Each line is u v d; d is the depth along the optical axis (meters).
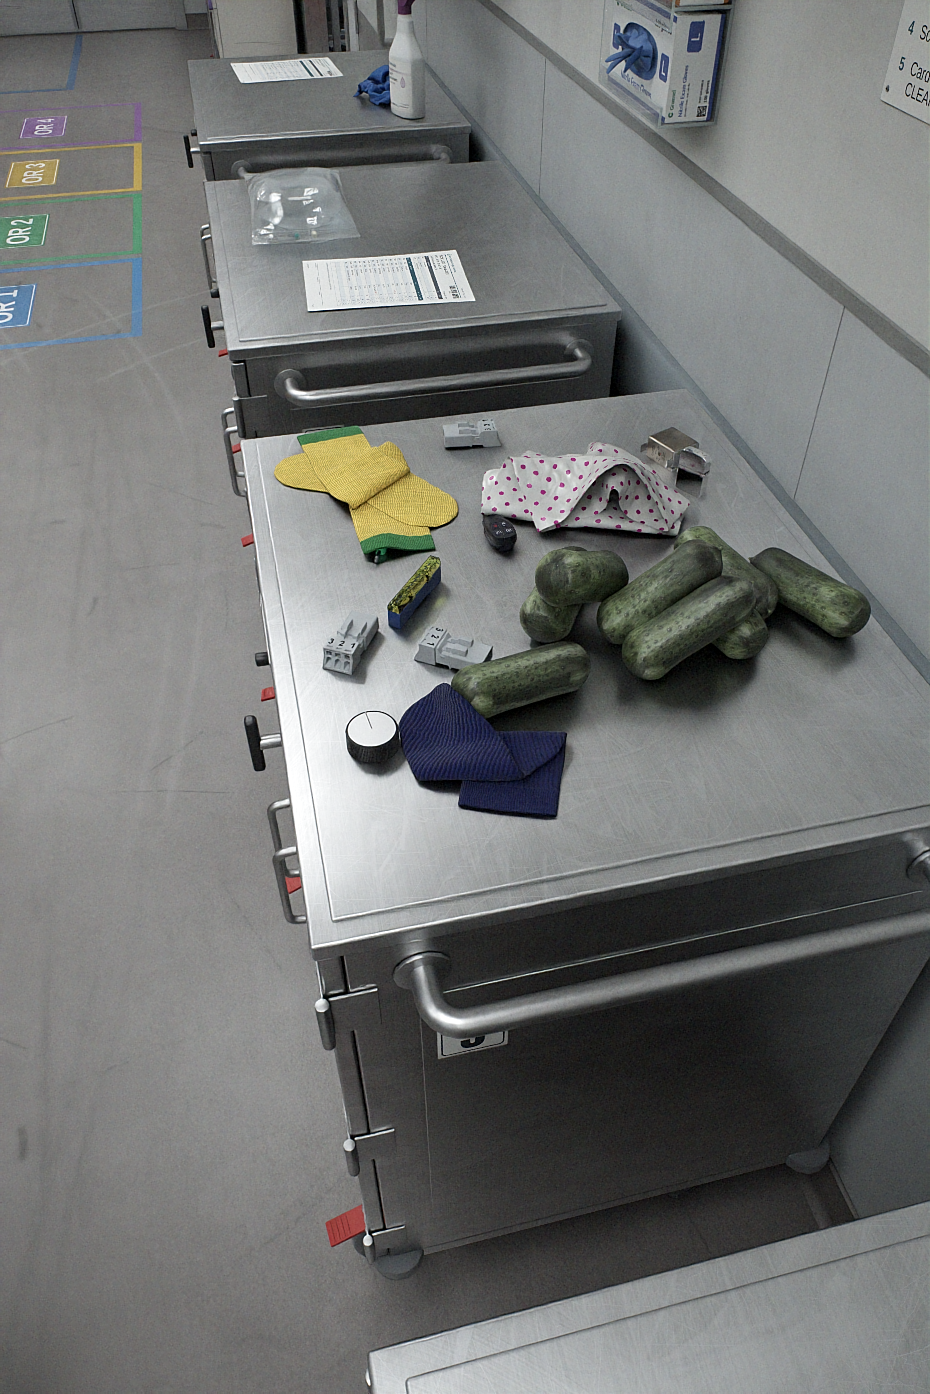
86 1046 1.794
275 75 2.766
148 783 2.238
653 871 0.859
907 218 1.039
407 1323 1.484
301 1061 1.774
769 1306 0.620
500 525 1.187
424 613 1.101
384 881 0.847
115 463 3.201
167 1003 1.854
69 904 2.009
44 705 2.415
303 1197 1.610
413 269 1.788
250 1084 1.744
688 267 1.549
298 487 1.279
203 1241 1.564
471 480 1.294
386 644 1.064
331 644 1.028
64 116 6.005
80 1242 1.563
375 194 2.075
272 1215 1.591
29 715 2.391
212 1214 1.592
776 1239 1.566
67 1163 1.648
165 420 3.398
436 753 0.939
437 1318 1.488
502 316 1.659
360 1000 0.878
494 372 1.644
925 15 0.965
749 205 1.344
